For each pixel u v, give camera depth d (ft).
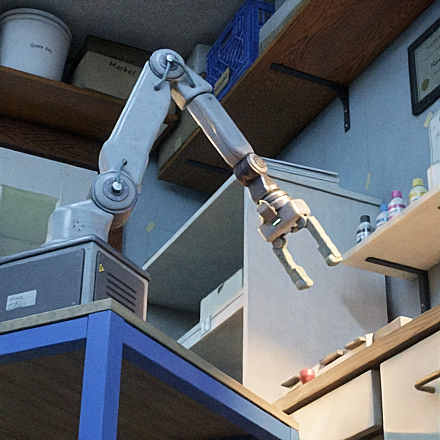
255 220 8.526
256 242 8.435
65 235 5.479
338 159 10.263
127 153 5.885
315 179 9.335
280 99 10.632
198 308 11.211
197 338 8.907
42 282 5.217
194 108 6.228
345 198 9.061
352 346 6.702
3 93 11.264
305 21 9.552
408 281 8.667
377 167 9.544
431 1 9.276
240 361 9.569
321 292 8.509
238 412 4.937
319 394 5.739
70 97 11.303
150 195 12.099
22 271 5.319
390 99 9.606
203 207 9.338
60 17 11.650
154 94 6.138
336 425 5.514
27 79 11.033
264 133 11.185
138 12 11.548
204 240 9.828
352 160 10.001
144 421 5.390
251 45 10.435
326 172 9.403
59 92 11.227
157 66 6.206
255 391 7.837
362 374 5.396
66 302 5.079
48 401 5.144
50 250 5.286
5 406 5.225
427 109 8.995
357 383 5.419
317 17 9.499
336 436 5.489
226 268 10.342
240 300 8.284
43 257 5.302
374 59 10.023
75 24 11.751
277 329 8.164
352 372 5.433
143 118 6.038
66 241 5.258
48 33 11.359
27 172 11.517
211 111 6.194
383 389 5.188
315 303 8.435
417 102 9.095
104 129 11.837
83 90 11.245
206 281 10.615
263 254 8.414
